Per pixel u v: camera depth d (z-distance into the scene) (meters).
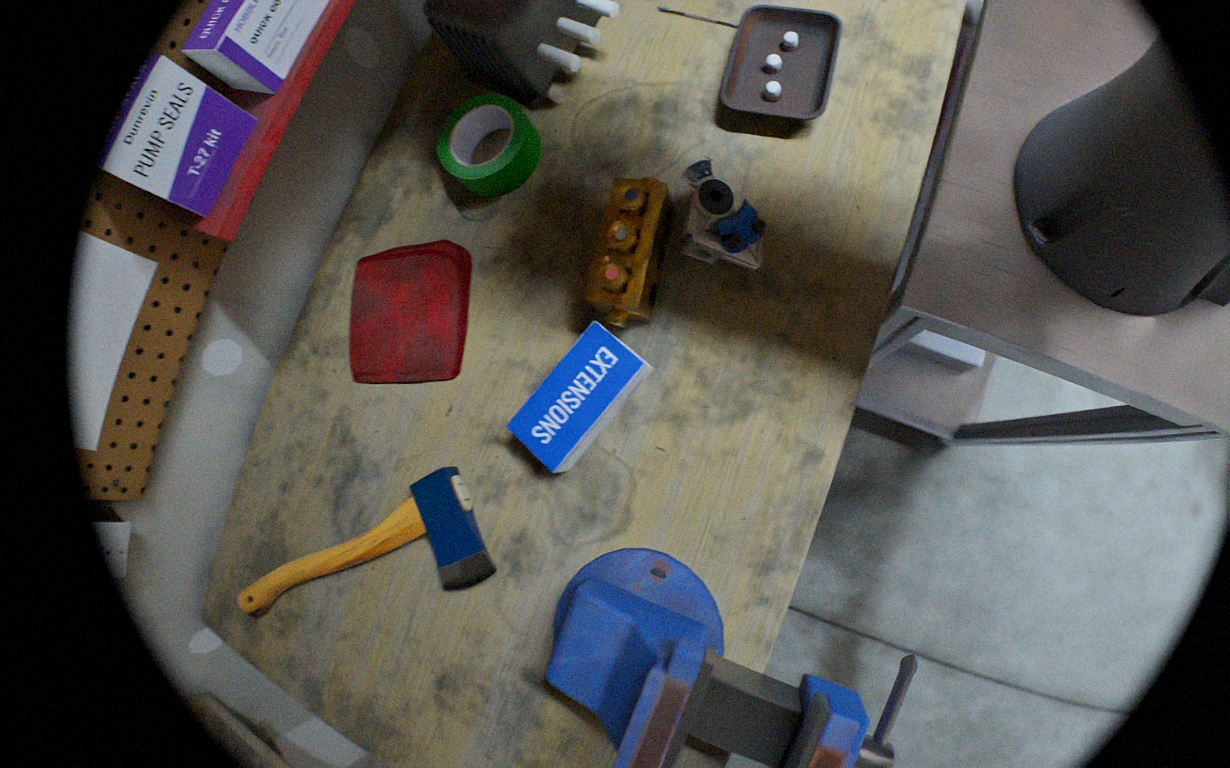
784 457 0.498
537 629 0.511
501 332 0.577
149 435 0.468
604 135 0.599
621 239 0.486
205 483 0.572
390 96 0.665
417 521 0.531
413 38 0.664
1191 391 0.424
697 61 0.594
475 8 0.521
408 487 0.565
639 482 0.519
